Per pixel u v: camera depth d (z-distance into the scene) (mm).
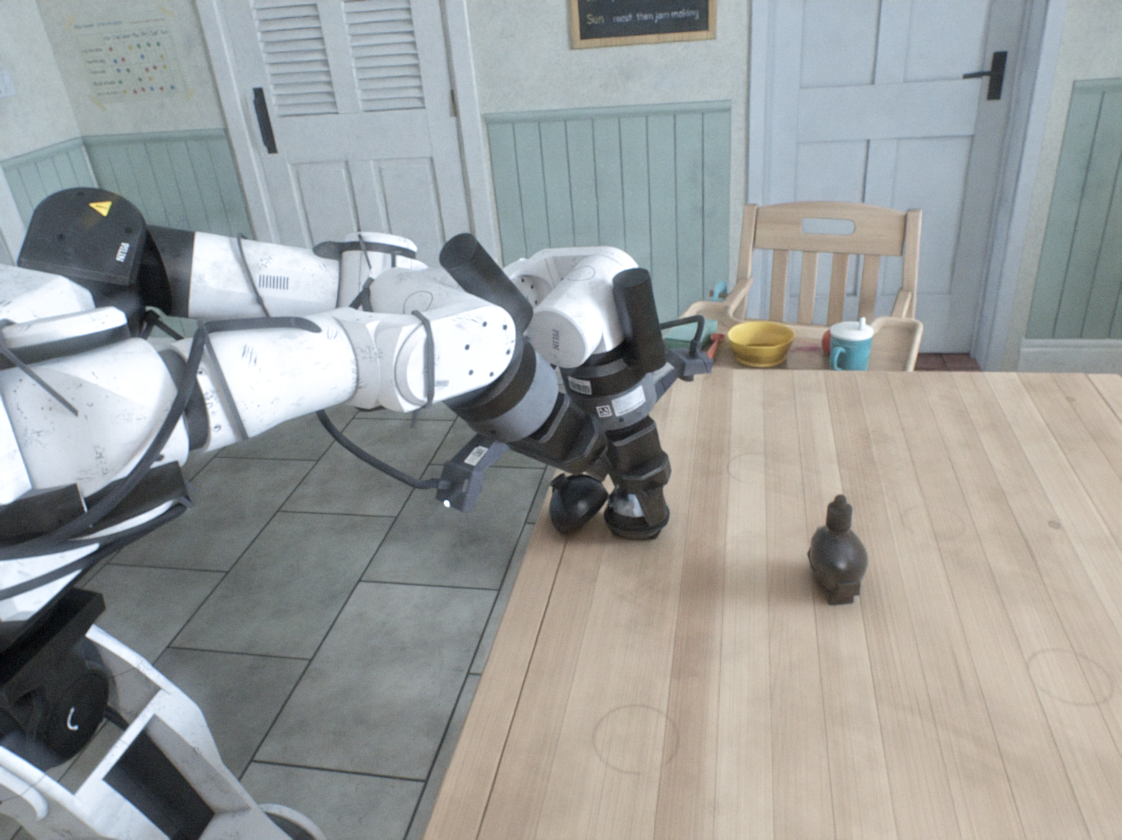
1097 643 775
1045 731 698
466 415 713
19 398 491
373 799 1766
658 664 798
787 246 2062
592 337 766
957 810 643
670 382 884
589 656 814
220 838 927
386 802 1757
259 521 2699
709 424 1178
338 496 2787
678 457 1110
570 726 744
